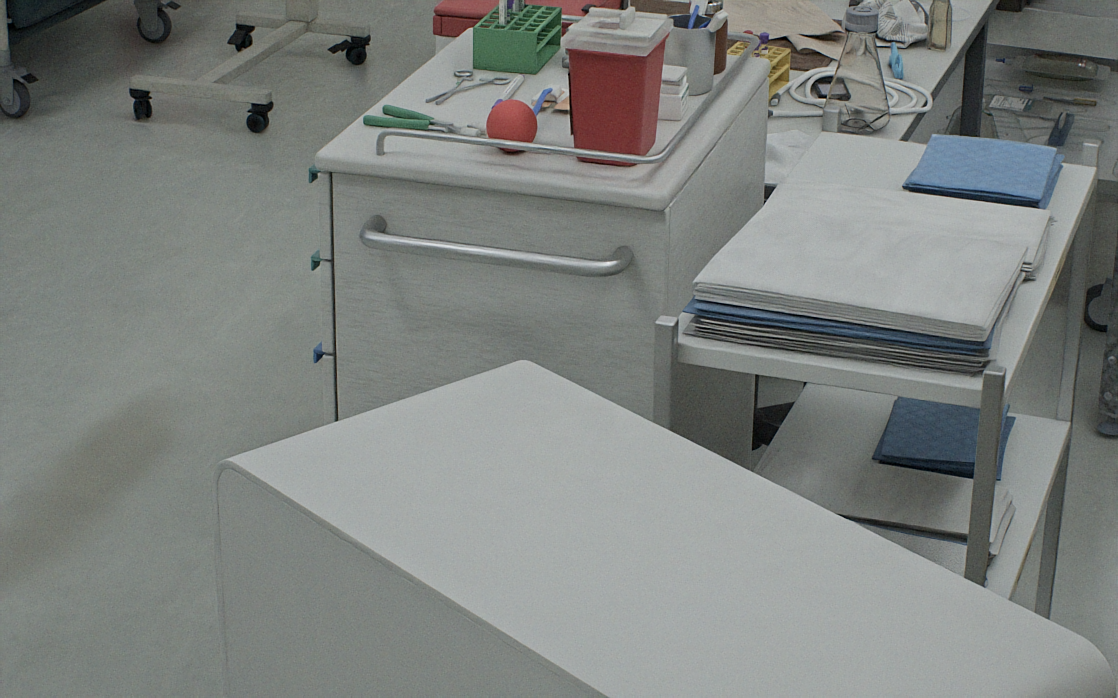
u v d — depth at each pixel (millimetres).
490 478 2304
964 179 3053
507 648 2049
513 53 3223
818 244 2753
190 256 5170
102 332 4797
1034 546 4049
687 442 2381
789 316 2615
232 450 4330
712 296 2640
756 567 2154
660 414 2660
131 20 6794
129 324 4835
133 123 5969
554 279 2917
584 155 2849
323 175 2956
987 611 2087
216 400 4519
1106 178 4827
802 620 2070
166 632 3748
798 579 2135
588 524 2223
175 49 6539
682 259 2949
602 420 2423
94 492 4169
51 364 4653
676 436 2393
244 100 5879
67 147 5803
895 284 2634
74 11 6263
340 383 3060
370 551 2176
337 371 3055
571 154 2854
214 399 4523
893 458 3177
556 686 2008
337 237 2981
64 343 4745
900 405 3306
